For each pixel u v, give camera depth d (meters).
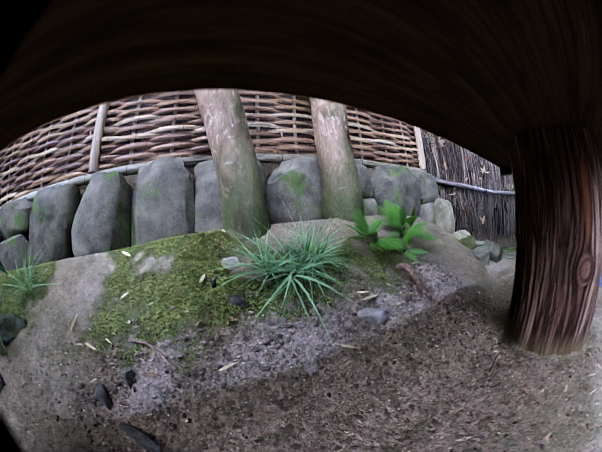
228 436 0.260
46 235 0.391
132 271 0.550
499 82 0.217
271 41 0.171
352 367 0.443
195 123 0.936
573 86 0.127
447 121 0.415
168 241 0.674
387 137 1.685
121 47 0.083
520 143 0.409
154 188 0.722
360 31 0.165
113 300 0.446
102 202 0.585
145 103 0.741
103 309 0.410
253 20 0.131
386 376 0.433
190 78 0.196
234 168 0.708
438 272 0.818
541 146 0.337
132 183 0.770
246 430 0.280
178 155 0.897
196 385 0.321
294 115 1.210
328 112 0.952
